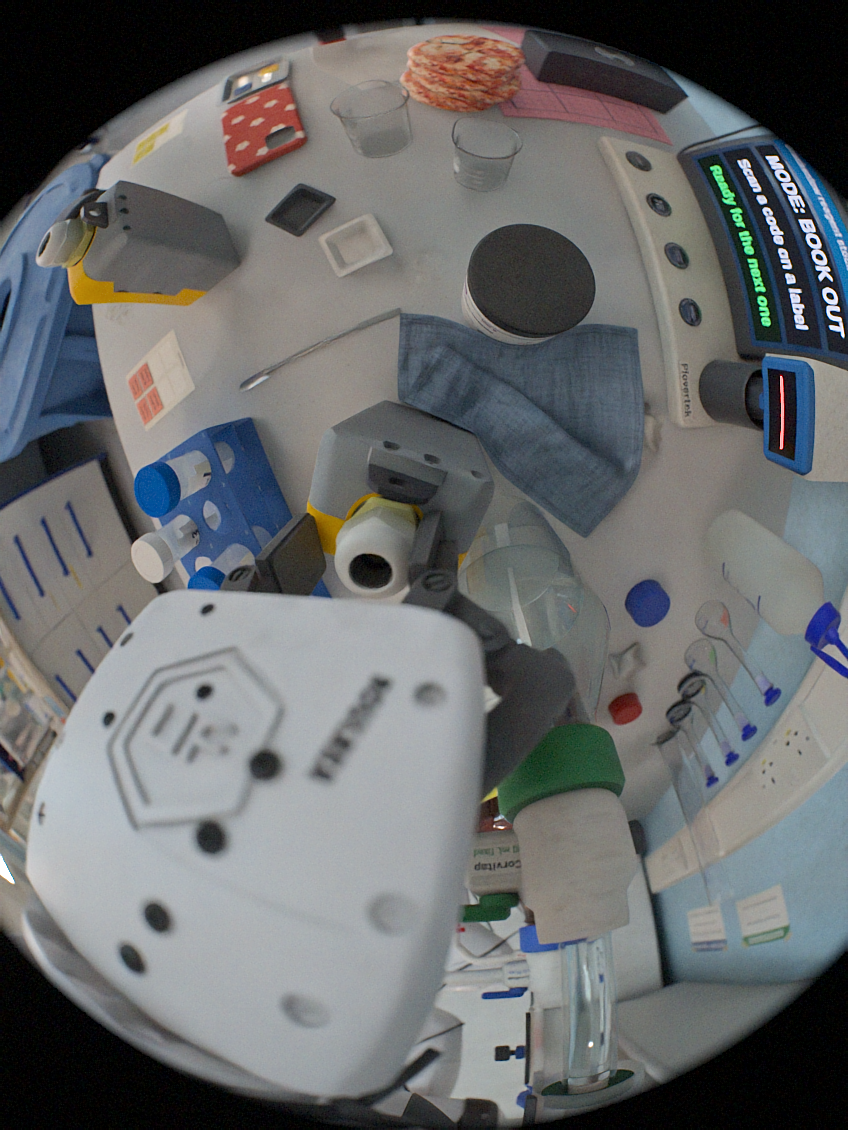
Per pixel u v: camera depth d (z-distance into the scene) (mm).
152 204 66
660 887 492
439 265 187
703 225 111
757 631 355
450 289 198
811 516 224
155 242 85
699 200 92
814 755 168
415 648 63
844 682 148
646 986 276
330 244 171
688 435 241
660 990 231
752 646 368
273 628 67
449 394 226
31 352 177
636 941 427
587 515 287
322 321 211
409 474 137
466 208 157
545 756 108
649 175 94
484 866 89
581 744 108
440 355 218
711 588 324
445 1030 151
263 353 222
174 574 1417
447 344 219
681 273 146
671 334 180
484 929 325
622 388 224
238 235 158
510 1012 338
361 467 136
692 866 380
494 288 137
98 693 51
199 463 195
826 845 109
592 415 242
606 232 155
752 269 102
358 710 52
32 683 572
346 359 228
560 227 160
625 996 274
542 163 122
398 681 57
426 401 219
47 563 728
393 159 127
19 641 553
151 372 217
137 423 243
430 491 131
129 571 1174
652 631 357
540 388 235
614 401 230
